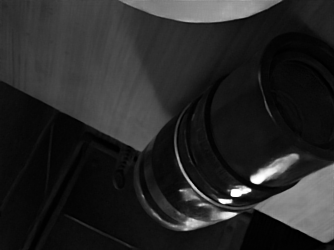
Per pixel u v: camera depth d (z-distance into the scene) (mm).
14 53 244
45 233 1826
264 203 305
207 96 191
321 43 185
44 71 251
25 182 1333
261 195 200
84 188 1952
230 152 183
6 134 945
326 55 187
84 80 249
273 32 191
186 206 218
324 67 190
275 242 1286
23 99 951
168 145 210
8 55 247
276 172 182
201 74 223
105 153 2036
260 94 163
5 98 834
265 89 163
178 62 220
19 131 1034
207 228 2122
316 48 185
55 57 239
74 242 1869
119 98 255
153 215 241
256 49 201
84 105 269
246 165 183
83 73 244
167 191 217
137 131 277
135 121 269
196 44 208
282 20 185
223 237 2135
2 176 1059
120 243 1946
